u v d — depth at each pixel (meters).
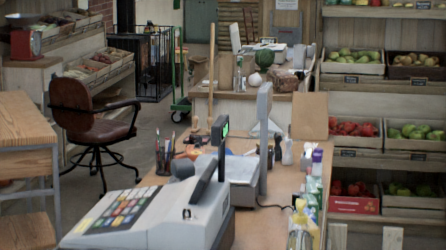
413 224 4.744
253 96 4.745
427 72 4.813
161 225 1.894
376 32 5.117
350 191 4.936
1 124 3.415
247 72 5.148
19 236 3.470
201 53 12.254
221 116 2.180
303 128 3.433
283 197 2.676
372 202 4.797
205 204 2.017
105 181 5.381
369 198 4.794
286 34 7.239
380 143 4.631
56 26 6.733
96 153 5.598
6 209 5.175
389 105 4.880
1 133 3.260
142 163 6.256
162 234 1.899
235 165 2.686
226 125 2.162
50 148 3.286
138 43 8.665
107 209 2.135
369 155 4.654
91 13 7.731
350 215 4.805
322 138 3.433
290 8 7.185
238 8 11.347
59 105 5.331
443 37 5.050
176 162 2.417
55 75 5.762
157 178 2.876
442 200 4.723
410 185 5.026
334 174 5.403
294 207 2.507
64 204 5.281
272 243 2.271
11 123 3.435
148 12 10.980
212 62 4.743
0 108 3.731
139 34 8.399
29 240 3.426
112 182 5.764
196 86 4.983
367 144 4.648
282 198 2.666
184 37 13.448
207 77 5.308
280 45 6.037
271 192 2.728
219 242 2.011
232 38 8.311
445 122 4.799
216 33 13.213
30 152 3.257
